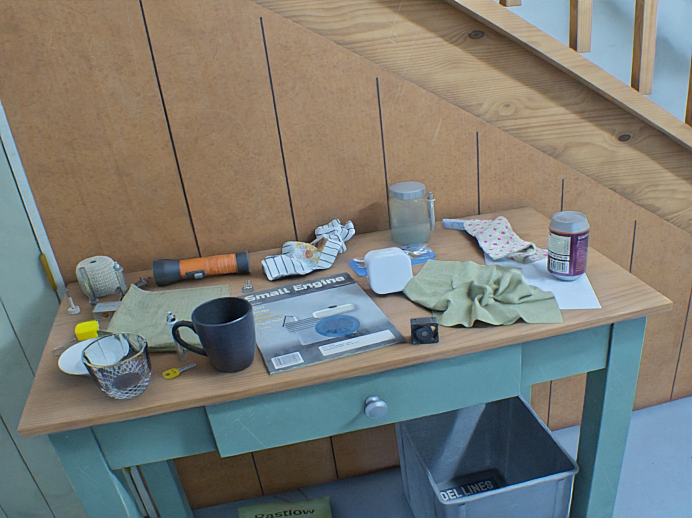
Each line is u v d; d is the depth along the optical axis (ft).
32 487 5.076
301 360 3.163
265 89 4.023
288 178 4.330
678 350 5.927
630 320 3.446
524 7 7.378
